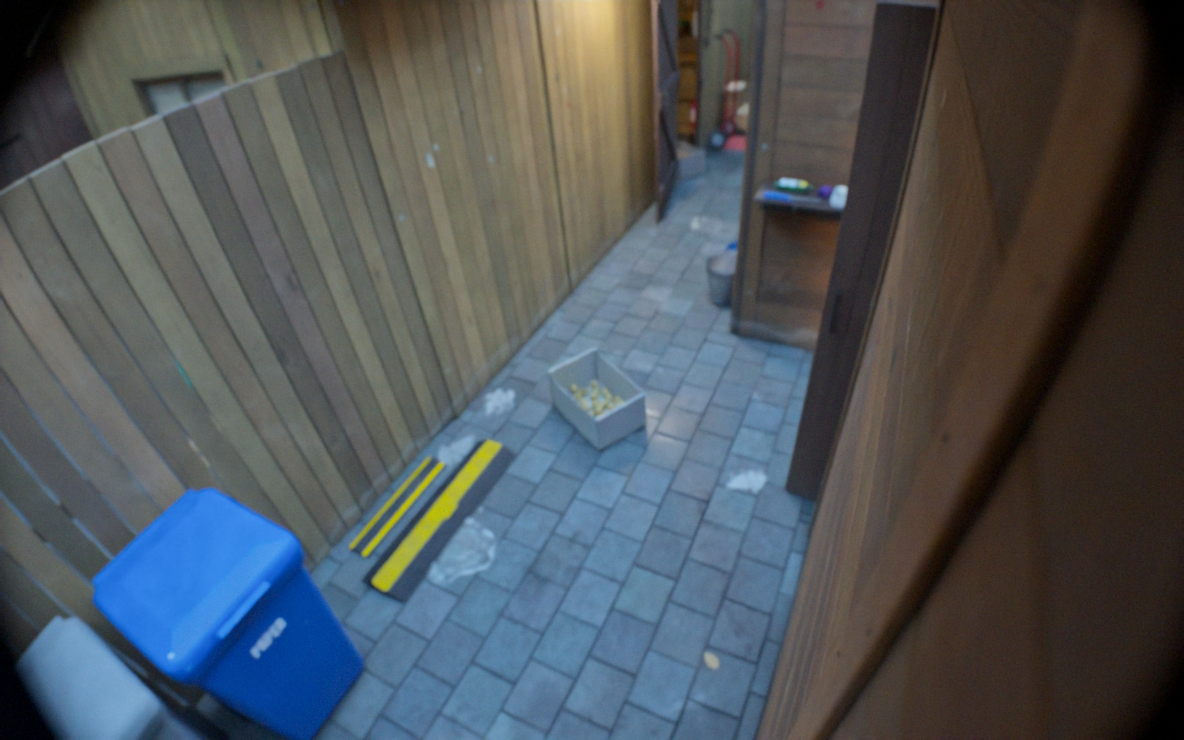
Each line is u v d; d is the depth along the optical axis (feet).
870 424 2.967
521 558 8.105
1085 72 0.543
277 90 5.865
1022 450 0.656
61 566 4.780
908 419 1.654
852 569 2.069
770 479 8.861
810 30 7.870
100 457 5.023
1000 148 1.146
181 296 5.479
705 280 13.492
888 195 5.398
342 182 6.993
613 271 14.121
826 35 7.817
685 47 19.613
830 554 3.356
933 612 0.851
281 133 6.056
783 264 10.376
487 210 9.839
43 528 4.579
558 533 8.384
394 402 8.829
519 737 6.264
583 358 10.357
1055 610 0.454
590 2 11.181
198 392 5.881
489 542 8.347
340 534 8.370
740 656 6.813
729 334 11.804
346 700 6.659
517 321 11.585
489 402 10.701
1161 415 0.363
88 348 4.740
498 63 9.136
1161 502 0.336
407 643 7.216
